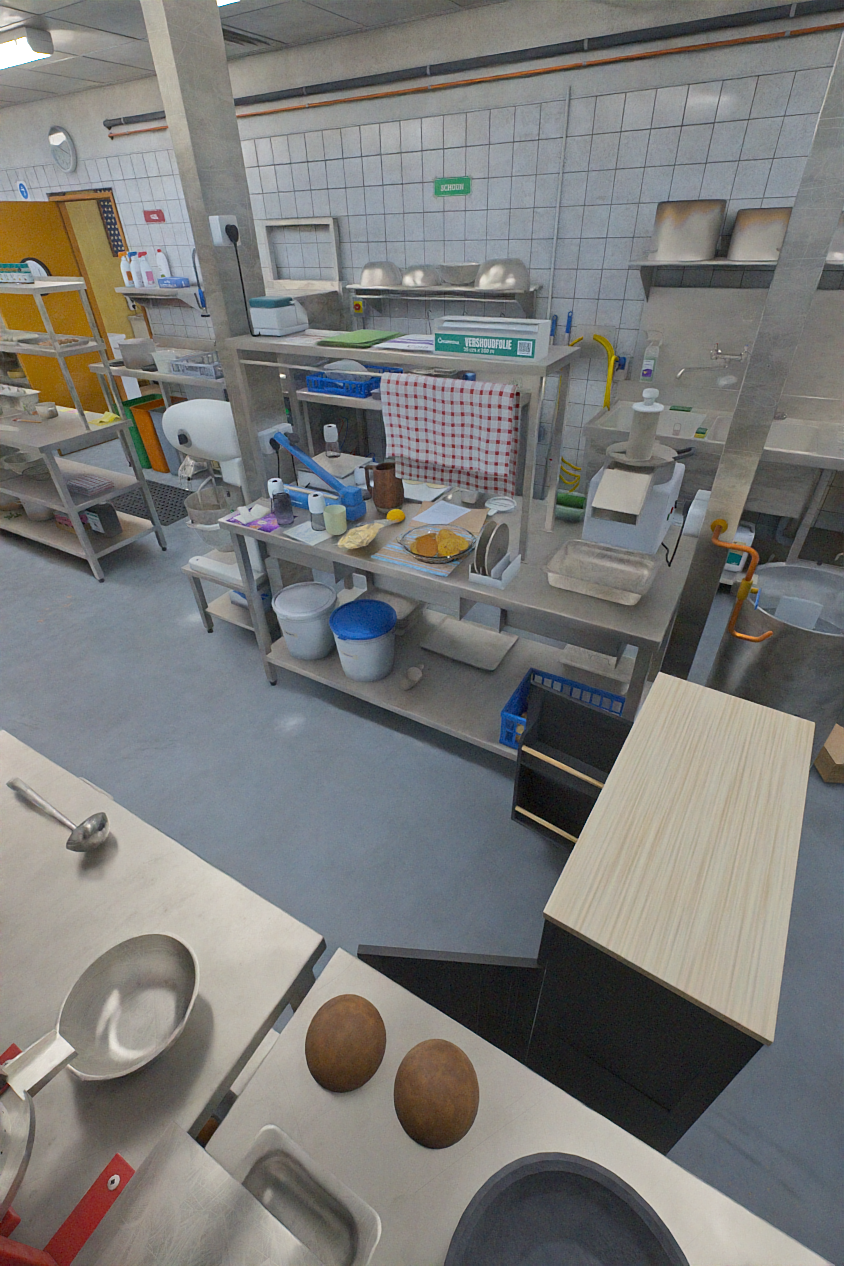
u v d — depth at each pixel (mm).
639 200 3015
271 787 2286
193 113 1741
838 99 1056
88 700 2743
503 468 1753
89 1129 730
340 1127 725
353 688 2462
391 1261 630
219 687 2795
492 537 1711
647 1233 596
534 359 1571
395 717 2592
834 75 1043
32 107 4700
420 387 1754
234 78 3750
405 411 1821
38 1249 619
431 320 3927
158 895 985
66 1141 721
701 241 2735
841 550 3077
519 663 2571
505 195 3312
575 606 1685
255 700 2711
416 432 1842
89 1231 650
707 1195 666
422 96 3268
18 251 4979
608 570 1846
